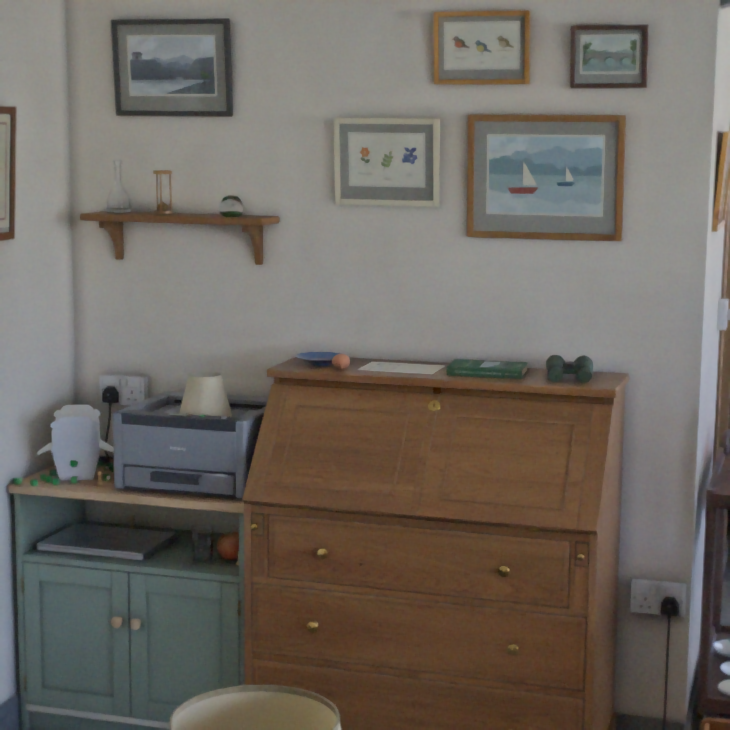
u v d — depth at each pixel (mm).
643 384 3915
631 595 3979
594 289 3914
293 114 4083
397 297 4077
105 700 4082
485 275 3995
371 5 3971
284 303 4178
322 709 1894
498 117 3883
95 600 4051
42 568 4076
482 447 3693
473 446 3700
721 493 3977
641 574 3997
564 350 3963
